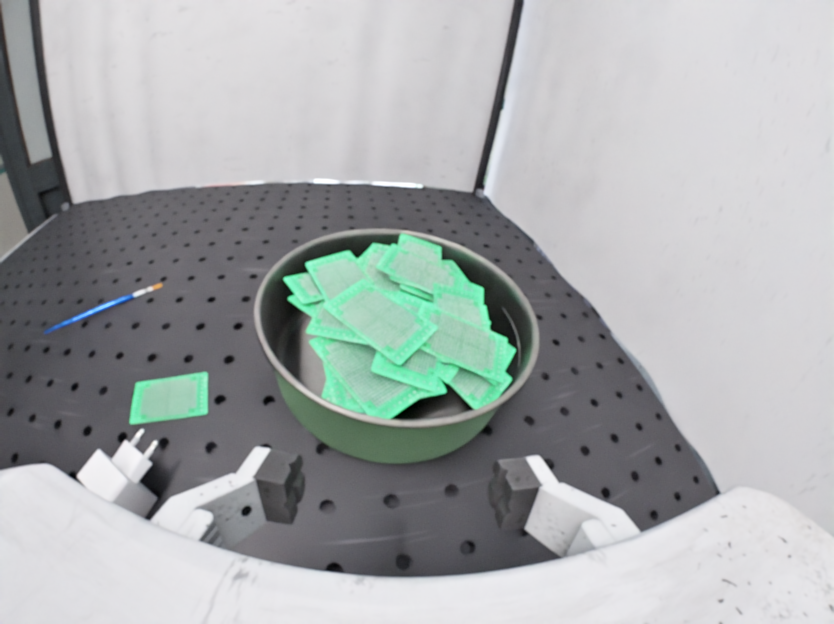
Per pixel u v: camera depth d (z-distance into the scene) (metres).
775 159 0.139
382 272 0.303
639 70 0.280
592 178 0.431
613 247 0.408
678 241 0.289
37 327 0.231
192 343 0.288
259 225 0.515
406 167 0.768
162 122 0.527
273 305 0.274
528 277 0.496
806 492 0.086
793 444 0.118
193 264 0.399
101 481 0.117
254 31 0.464
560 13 0.393
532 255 0.567
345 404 0.197
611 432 0.267
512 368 0.279
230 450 0.210
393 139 0.709
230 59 0.489
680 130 0.254
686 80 0.218
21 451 0.120
